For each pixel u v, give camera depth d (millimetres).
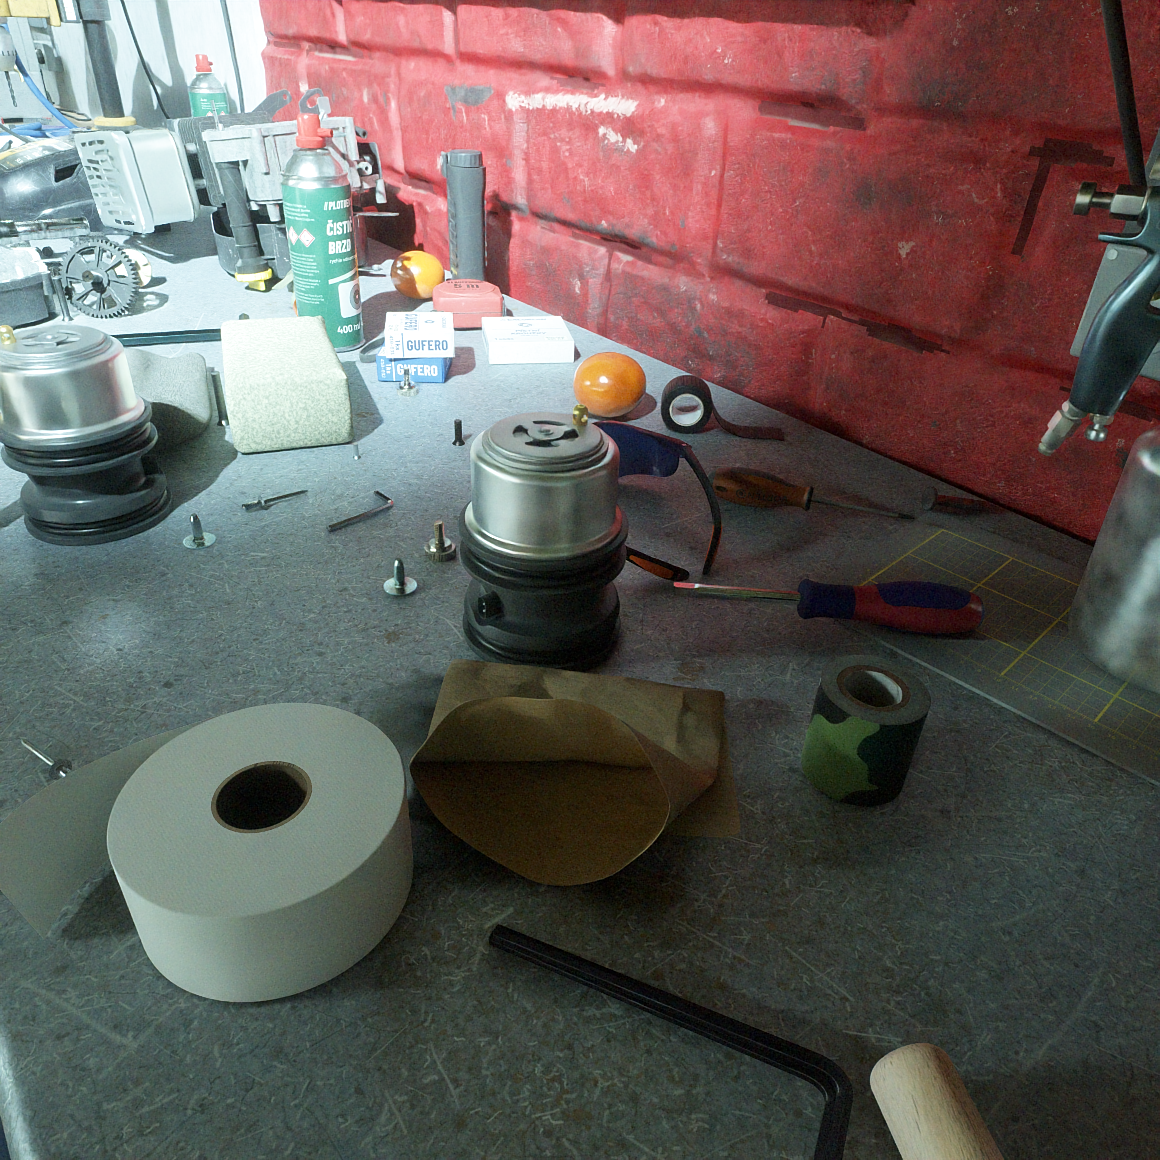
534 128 975
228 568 542
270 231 1031
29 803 320
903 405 722
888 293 703
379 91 1214
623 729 378
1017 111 585
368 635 491
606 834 376
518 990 318
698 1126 281
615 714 423
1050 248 594
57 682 447
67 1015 302
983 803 404
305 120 782
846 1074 297
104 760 339
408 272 1005
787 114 736
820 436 751
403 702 446
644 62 821
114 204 1139
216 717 359
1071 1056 305
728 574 560
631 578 551
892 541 600
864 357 734
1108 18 409
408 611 512
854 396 753
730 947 336
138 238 1252
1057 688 472
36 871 324
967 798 406
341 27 1249
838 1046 305
